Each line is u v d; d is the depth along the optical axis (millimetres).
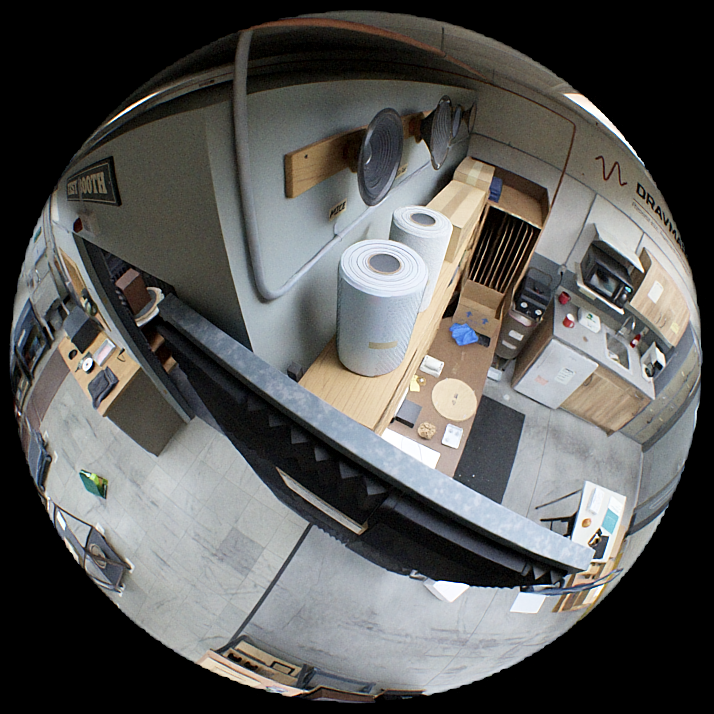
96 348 1910
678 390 1772
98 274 1216
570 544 374
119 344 1871
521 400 2956
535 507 2297
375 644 1593
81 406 2490
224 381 569
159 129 309
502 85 1430
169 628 1325
